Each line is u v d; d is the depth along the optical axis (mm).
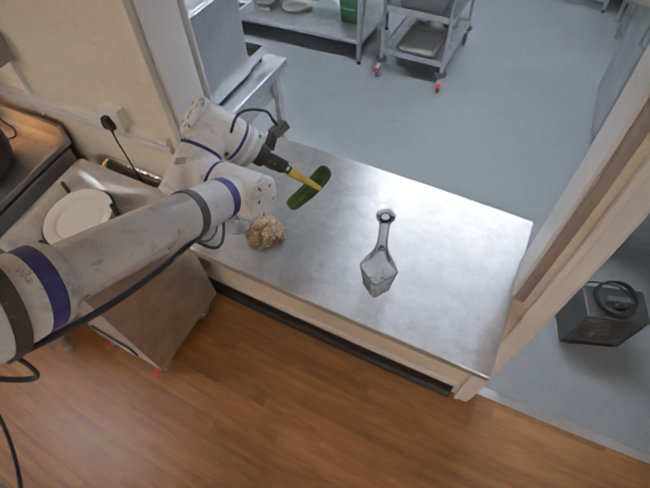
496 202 2478
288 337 2050
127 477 1701
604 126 753
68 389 1916
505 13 3748
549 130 2825
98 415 1849
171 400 1888
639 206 709
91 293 531
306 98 3060
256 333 2065
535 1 3899
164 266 694
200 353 2013
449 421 1810
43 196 1437
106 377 1950
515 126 2849
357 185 1350
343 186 1350
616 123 677
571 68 3245
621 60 2428
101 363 1989
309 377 1939
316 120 2920
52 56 1219
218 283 2160
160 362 1785
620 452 1692
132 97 1203
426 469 1705
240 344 2035
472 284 1144
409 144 2764
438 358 1043
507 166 2639
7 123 1628
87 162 1524
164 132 1276
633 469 1650
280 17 3369
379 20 3304
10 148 1480
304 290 1148
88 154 1672
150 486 1683
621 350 1951
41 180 1520
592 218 805
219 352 2014
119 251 560
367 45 3443
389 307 1113
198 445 1778
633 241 2148
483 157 2686
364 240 1233
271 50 3441
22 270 435
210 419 1840
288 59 3356
